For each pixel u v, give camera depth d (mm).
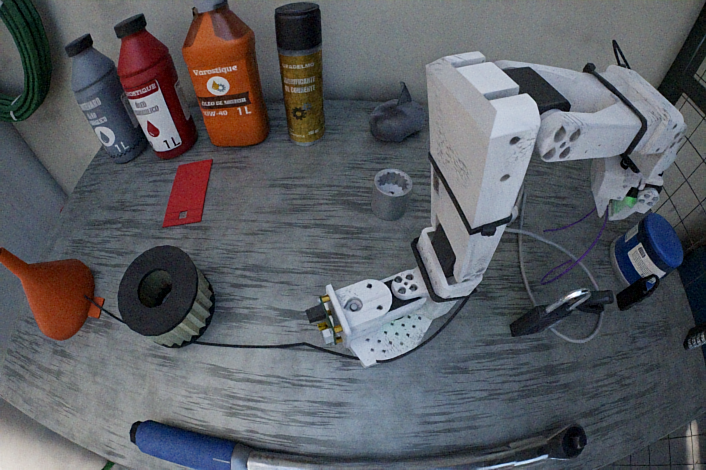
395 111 425
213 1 258
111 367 261
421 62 454
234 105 378
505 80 93
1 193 466
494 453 214
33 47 270
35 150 564
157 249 287
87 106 319
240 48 309
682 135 109
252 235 360
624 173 175
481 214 129
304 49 315
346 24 402
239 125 408
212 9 266
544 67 116
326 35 420
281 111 497
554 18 334
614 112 100
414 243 241
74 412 223
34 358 247
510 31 376
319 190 399
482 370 279
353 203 388
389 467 210
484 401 261
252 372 276
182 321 253
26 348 251
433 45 423
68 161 623
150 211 379
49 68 342
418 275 252
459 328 304
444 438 243
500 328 303
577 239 368
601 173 190
